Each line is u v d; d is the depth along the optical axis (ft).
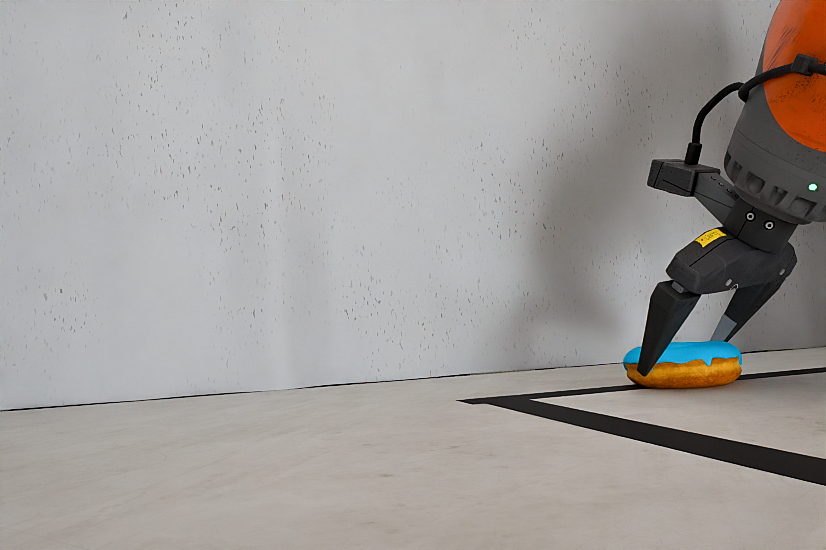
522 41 3.215
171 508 1.042
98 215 2.688
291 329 2.825
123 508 1.057
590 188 3.241
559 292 3.178
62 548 0.874
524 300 3.141
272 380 2.785
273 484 1.164
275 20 2.889
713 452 1.221
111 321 2.673
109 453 1.540
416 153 3.039
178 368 2.738
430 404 2.094
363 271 2.952
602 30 3.318
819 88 1.695
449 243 3.080
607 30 3.325
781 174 1.815
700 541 0.778
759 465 1.108
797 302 3.494
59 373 2.623
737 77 3.544
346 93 2.986
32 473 1.359
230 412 2.154
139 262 2.705
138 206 2.717
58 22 2.697
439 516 0.930
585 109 3.261
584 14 3.295
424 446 1.431
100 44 2.724
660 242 3.347
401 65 3.039
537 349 3.138
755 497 0.937
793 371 2.450
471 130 3.146
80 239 2.671
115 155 2.708
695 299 1.972
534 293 3.152
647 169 3.351
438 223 3.063
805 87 1.715
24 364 2.597
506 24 3.203
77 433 1.872
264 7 2.876
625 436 1.414
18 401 2.583
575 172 3.224
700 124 2.149
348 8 3.008
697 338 3.338
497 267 3.134
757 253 1.973
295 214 2.873
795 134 1.765
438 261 3.051
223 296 2.800
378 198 2.980
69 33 2.706
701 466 1.129
